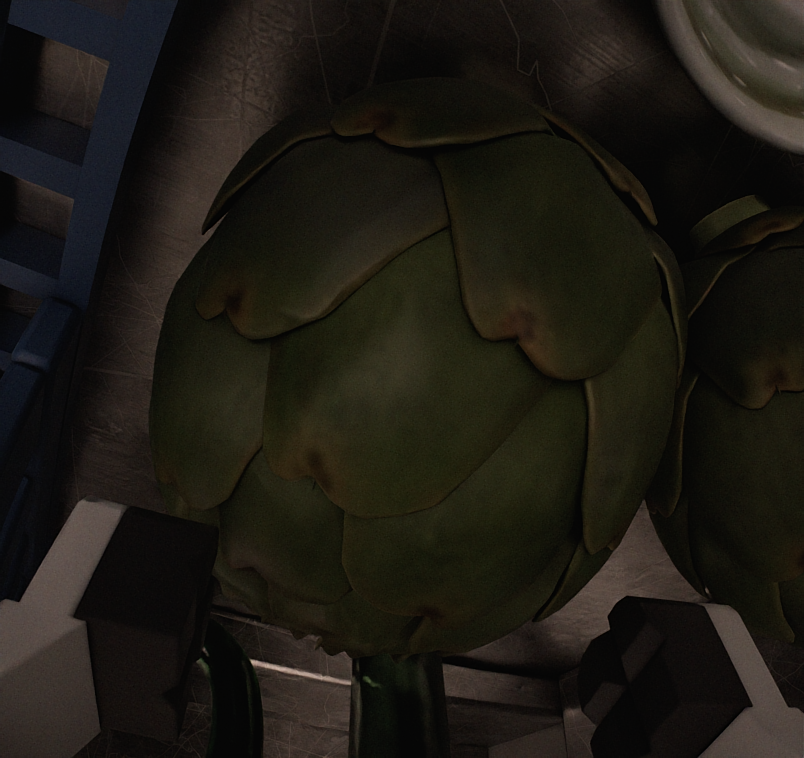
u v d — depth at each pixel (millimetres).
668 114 130
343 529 78
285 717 390
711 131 132
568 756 367
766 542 101
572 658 383
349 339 72
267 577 83
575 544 92
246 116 133
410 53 122
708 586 121
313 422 72
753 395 101
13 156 121
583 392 81
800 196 142
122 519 58
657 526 139
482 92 87
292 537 77
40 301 171
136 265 163
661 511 127
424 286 73
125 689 52
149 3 99
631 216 86
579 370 75
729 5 101
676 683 57
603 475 81
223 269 81
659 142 135
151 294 170
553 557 87
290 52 122
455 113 81
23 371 132
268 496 77
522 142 81
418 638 89
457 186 76
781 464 98
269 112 132
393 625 85
